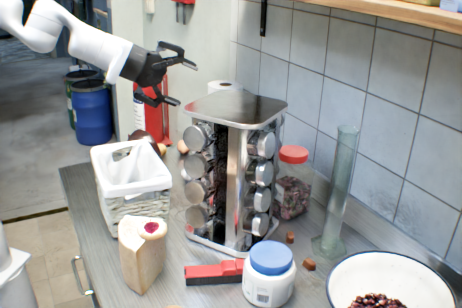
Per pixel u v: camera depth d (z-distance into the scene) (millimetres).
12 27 707
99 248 894
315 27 1004
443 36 691
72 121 3639
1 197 2585
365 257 764
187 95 1870
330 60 981
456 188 726
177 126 2066
